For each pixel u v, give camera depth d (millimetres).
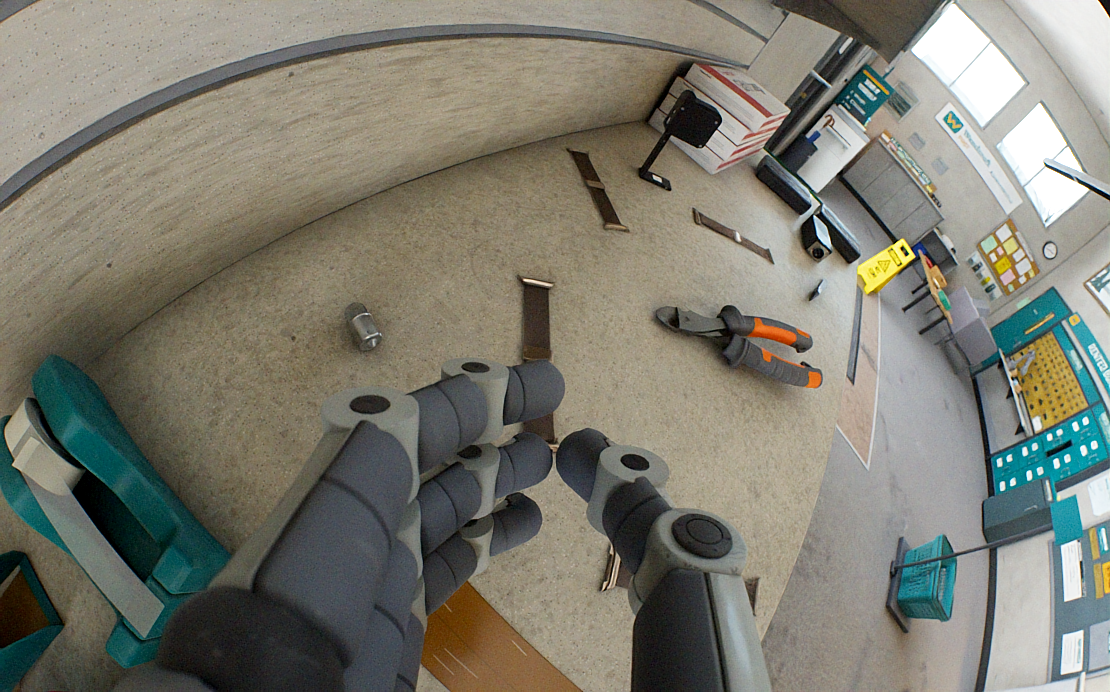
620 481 126
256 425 180
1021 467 2354
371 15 148
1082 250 2230
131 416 149
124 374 155
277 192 201
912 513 1788
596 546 219
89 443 97
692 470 266
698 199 454
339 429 75
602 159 414
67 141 70
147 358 165
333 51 157
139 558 113
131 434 145
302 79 153
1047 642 999
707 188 482
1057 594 1166
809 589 1270
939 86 3042
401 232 270
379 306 238
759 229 487
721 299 369
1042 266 3024
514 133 345
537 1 213
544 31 259
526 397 126
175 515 122
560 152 391
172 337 177
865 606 1335
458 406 102
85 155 80
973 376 3962
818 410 355
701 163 511
